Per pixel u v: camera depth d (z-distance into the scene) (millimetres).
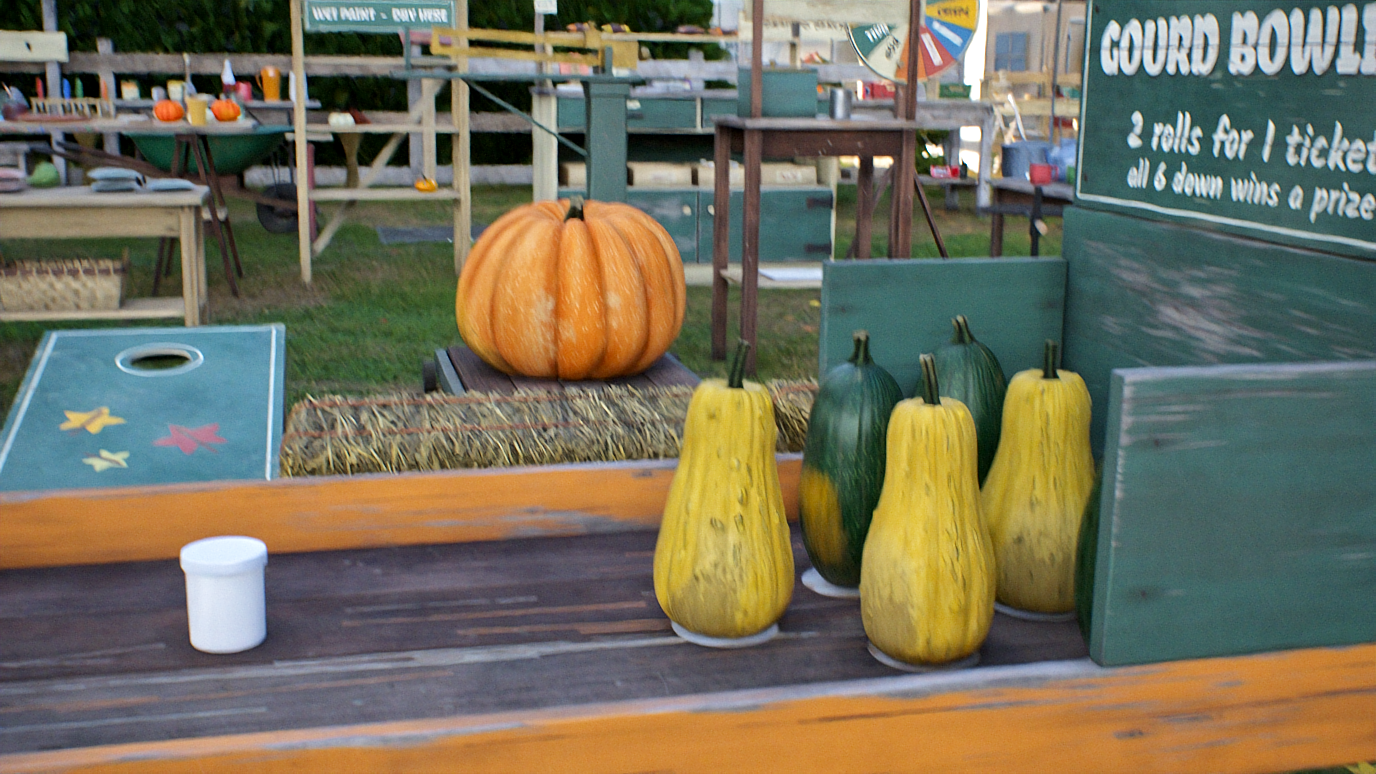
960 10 7319
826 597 1467
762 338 5567
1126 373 1065
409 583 1490
